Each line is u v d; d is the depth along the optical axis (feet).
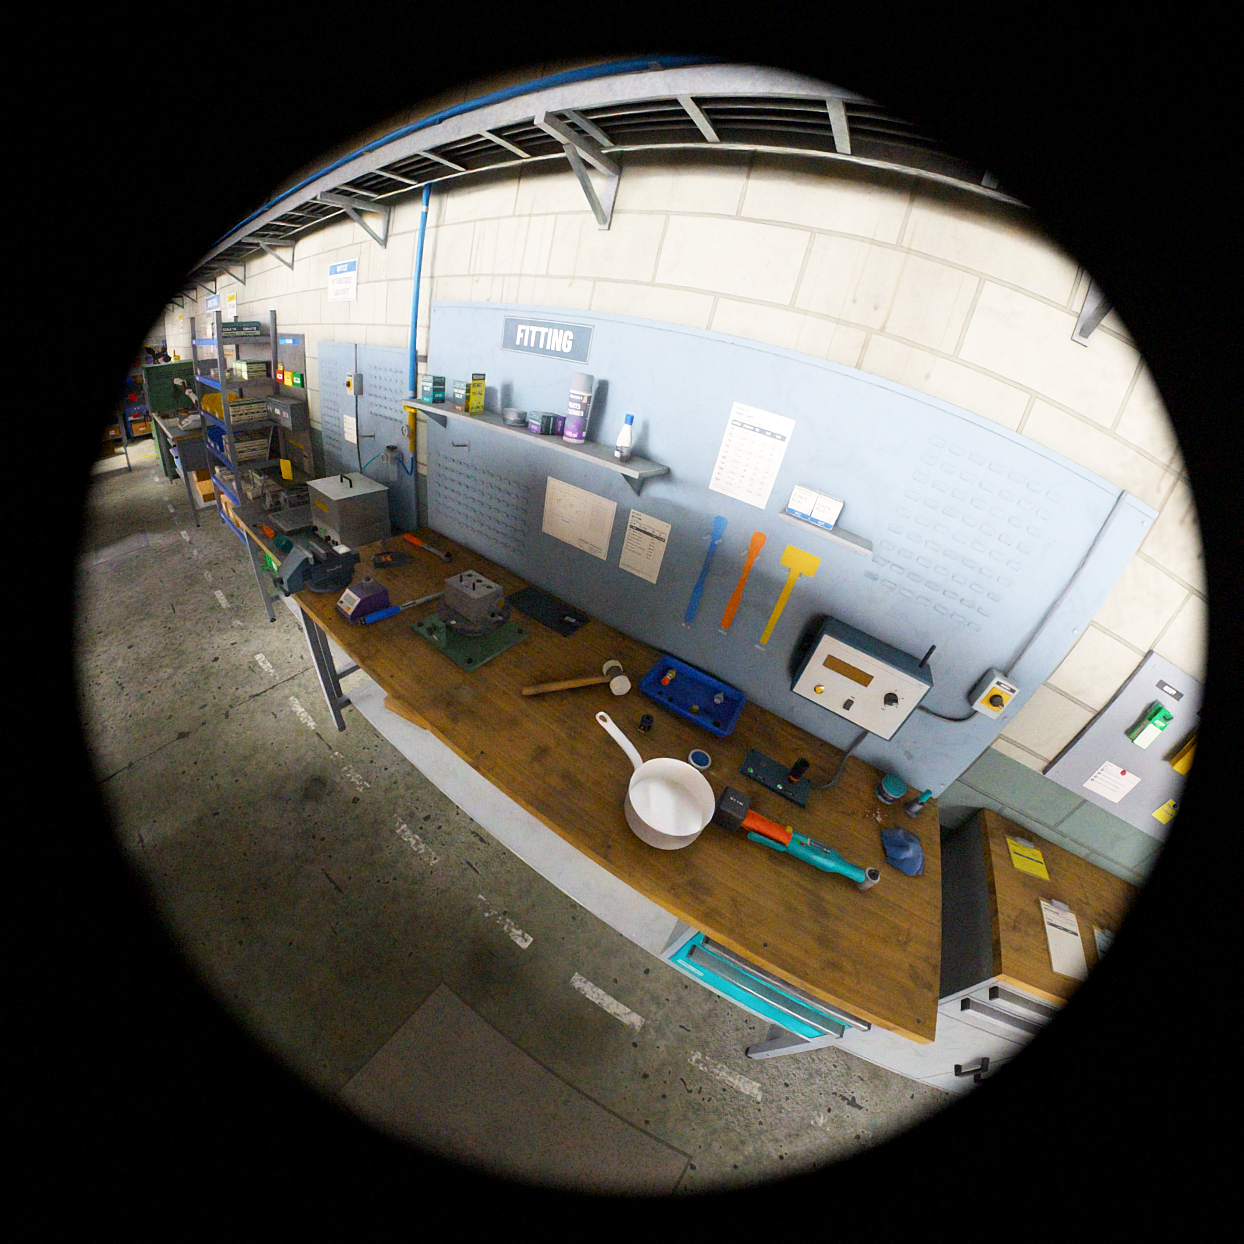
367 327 5.208
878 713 3.297
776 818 3.178
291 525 5.876
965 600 2.884
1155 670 2.158
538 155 2.698
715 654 4.356
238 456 7.673
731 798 2.974
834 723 3.944
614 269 3.259
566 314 3.600
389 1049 2.915
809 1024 2.373
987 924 2.504
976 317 2.136
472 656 3.916
